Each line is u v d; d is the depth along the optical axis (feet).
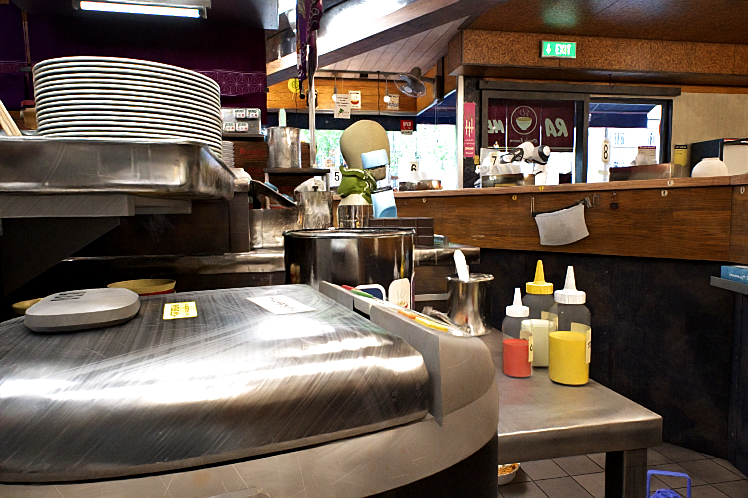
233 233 3.558
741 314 6.048
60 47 9.118
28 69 8.951
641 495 2.190
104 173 1.555
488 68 14.259
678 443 6.767
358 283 2.468
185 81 2.543
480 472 1.039
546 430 2.029
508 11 12.575
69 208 1.754
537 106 16.342
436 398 0.935
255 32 9.789
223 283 3.579
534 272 8.119
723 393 6.353
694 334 6.536
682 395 6.689
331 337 0.917
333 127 19.255
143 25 9.369
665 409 6.851
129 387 0.745
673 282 6.669
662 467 6.221
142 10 7.899
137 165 1.570
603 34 14.392
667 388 6.814
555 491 5.715
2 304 2.987
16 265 3.006
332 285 1.573
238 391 0.775
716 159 6.520
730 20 13.529
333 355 0.857
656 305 6.838
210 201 3.317
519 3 12.097
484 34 13.858
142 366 0.782
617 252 7.064
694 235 6.372
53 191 1.561
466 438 0.990
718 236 6.189
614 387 7.324
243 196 3.551
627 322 7.127
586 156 15.906
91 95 2.347
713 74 15.411
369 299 1.328
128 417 0.729
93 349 0.847
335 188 11.961
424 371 0.911
